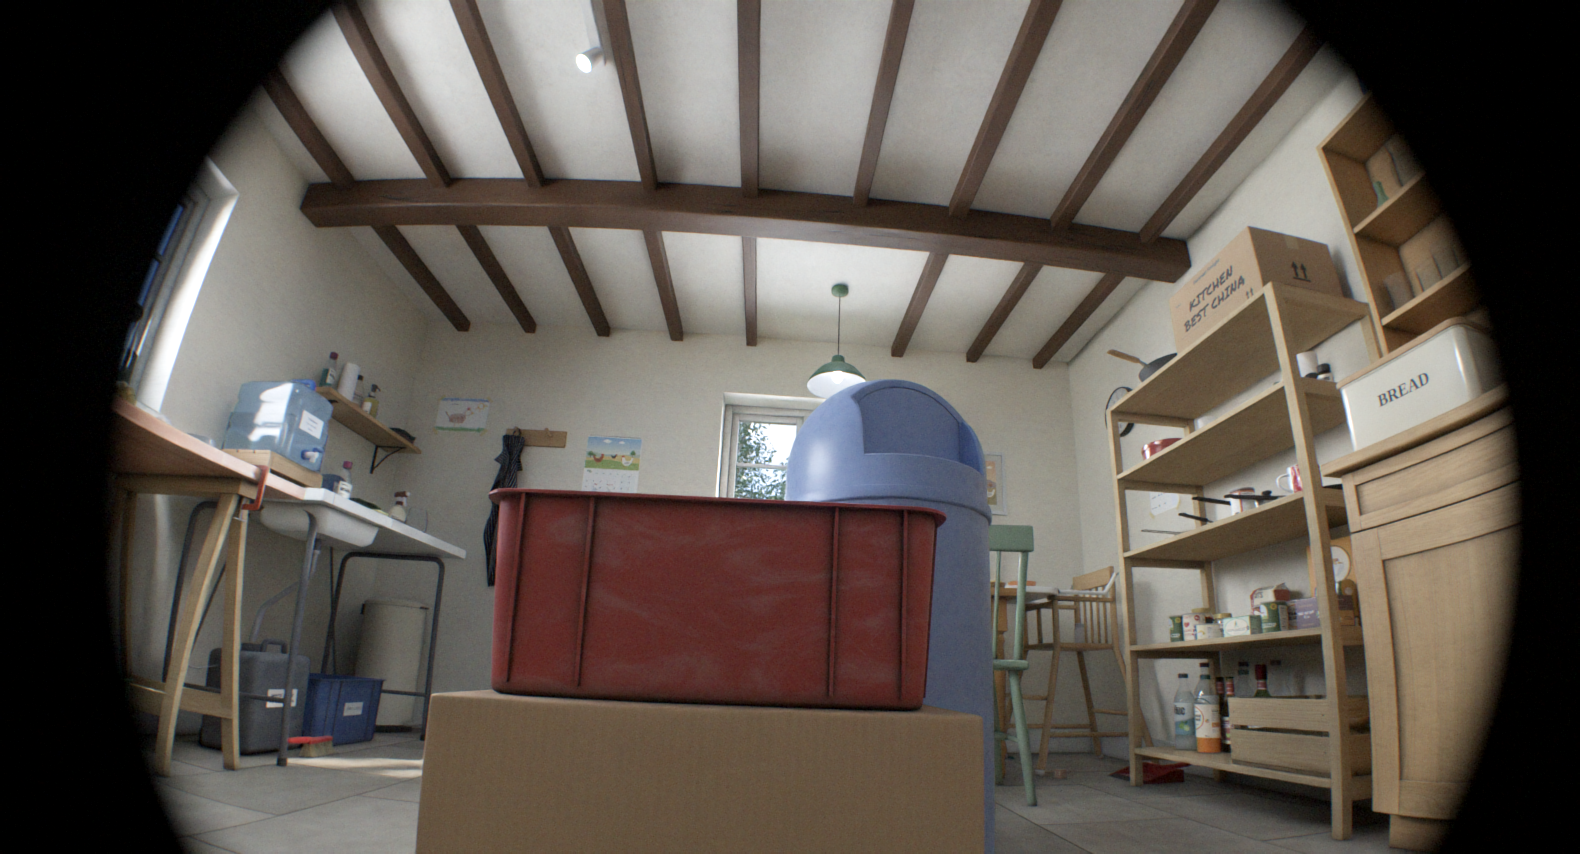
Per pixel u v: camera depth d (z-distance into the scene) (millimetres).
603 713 524
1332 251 1795
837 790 532
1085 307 3075
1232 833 1424
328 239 2513
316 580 2640
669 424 3445
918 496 1163
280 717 1879
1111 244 2537
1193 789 2053
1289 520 1721
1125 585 2319
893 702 585
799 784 529
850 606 599
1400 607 1155
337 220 2374
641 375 3500
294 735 1947
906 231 2475
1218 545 2082
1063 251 2534
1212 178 2221
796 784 529
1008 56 1816
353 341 2795
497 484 3238
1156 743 2642
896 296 3170
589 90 1988
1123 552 2349
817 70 1913
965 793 544
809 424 1320
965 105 2019
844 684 586
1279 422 1795
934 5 1665
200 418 1913
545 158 2293
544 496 605
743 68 1847
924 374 3647
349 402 2542
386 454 3161
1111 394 3167
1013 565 3415
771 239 2772
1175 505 2655
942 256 2741
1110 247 2532
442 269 2989
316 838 1079
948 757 550
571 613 586
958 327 3432
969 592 1177
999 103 1927
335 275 2600
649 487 3351
